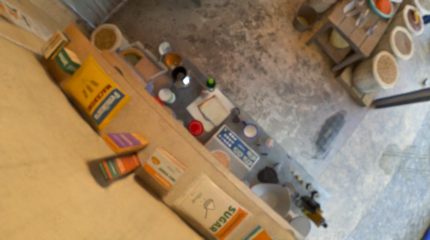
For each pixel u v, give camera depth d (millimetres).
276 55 2411
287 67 2401
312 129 2352
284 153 1491
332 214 2281
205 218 642
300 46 2420
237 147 1429
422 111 2372
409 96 1749
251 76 2392
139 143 618
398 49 1860
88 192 419
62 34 691
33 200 272
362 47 1748
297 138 2345
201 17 2441
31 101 480
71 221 311
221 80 2388
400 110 2372
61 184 364
